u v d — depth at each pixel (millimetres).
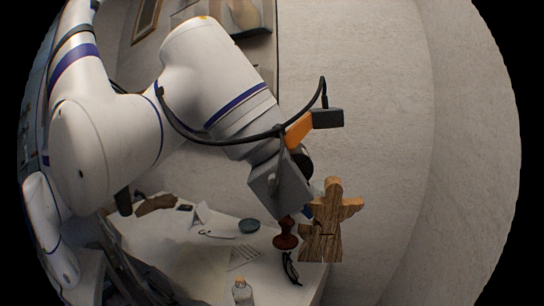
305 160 255
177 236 568
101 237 971
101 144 105
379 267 522
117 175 130
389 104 434
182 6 647
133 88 908
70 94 87
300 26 484
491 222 69
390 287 467
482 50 64
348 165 517
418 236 390
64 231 600
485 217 92
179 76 217
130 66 903
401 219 469
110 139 117
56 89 74
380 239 508
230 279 415
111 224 573
